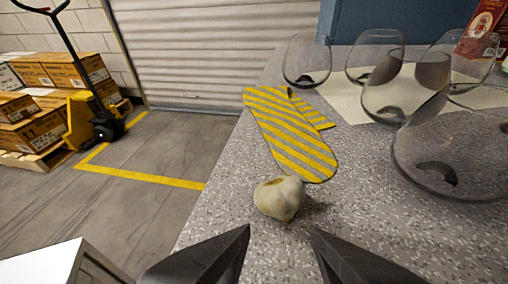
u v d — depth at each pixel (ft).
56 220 4.002
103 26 6.276
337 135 0.915
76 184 4.741
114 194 4.434
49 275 0.902
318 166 0.755
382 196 0.650
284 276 0.490
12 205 4.365
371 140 0.873
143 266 3.232
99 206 4.205
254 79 5.940
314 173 0.730
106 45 6.672
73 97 5.244
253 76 5.865
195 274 0.217
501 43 1.406
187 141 5.815
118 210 4.099
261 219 0.612
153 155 5.410
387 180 0.699
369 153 0.810
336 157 0.804
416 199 0.634
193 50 5.840
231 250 0.313
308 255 0.524
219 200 0.676
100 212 4.087
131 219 3.917
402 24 1.936
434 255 0.506
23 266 0.940
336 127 0.965
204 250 0.280
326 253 0.317
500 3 1.326
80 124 5.580
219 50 5.655
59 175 5.018
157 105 7.408
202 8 5.125
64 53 6.308
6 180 4.992
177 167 4.988
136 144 5.850
